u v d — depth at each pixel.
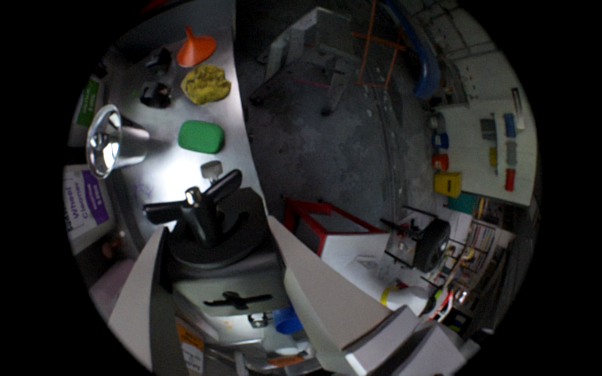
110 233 0.170
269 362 0.467
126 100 0.178
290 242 0.067
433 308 2.961
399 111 1.659
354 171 1.521
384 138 1.611
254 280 0.053
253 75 1.065
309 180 1.375
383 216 1.777
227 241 0.055
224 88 0.288
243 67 1.019
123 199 0.211
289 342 0.499
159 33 0.212
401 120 1.687
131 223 0.225
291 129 1.255
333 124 1.373
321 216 1.100
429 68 0.680
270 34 1.010
